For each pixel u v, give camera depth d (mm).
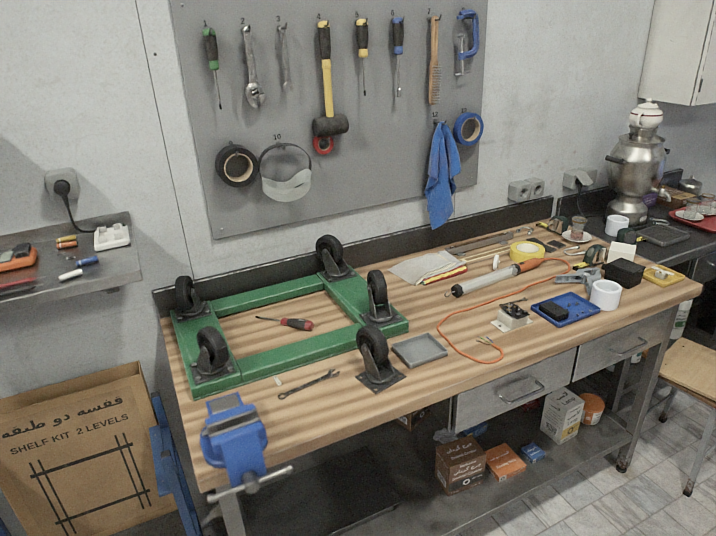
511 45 1726
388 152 1670
